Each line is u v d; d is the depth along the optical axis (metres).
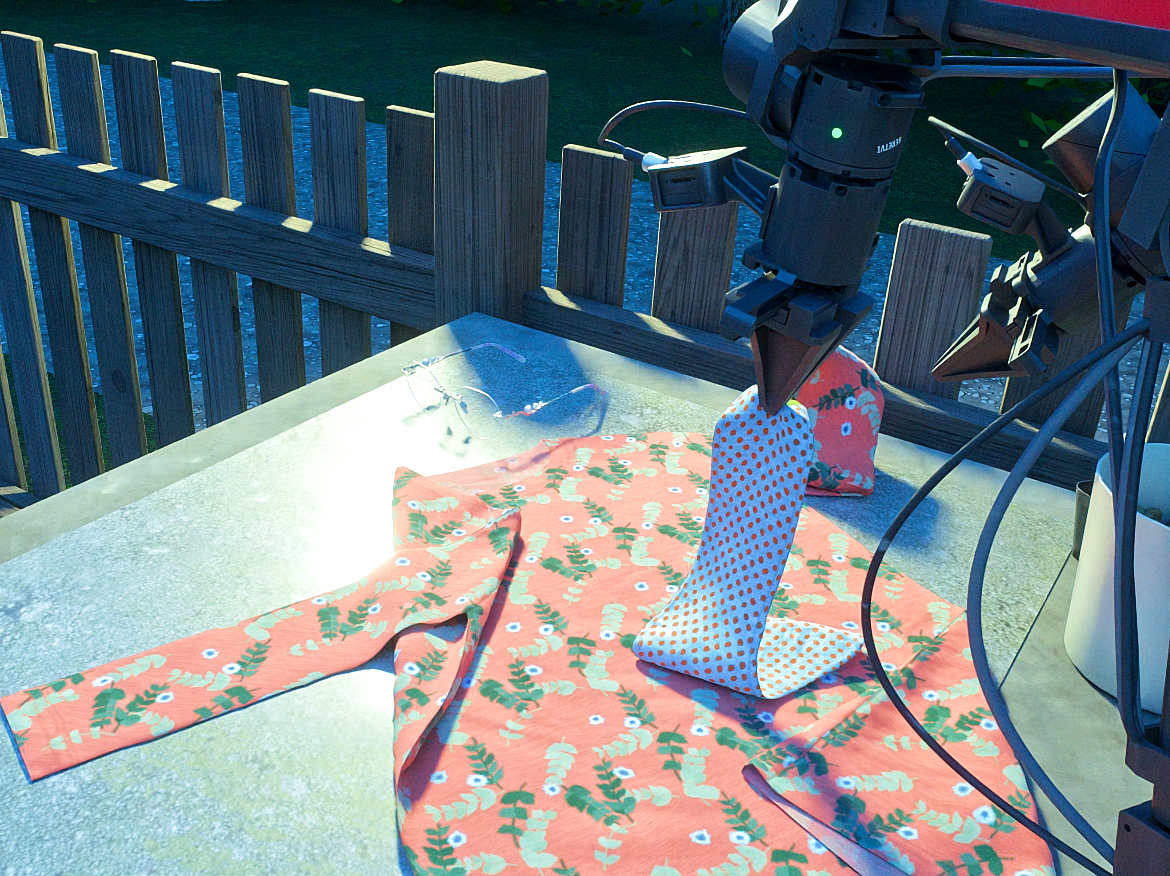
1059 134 0.733
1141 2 0.399
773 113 0.611
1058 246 0.762
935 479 0.463
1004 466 1.051
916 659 0.726
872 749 0.664
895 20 0.518
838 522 0.901
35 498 2.119
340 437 0.981
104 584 0.773
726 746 0.663
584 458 0.967
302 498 0.887
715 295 1.198
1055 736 0.691
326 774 0.628
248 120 1.483
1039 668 0.750
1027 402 0.434
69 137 1.700
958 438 1.066
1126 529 0.419
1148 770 0.432
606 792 0.625
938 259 1.057
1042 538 0.897
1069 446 1.017
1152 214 0.385
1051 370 1.036
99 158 1.679
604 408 1.061
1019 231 0.756
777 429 0.688
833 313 0.628
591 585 0.800
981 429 1.050
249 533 0.839
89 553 0.804
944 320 1.074
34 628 0.727
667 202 0.654
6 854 0.568
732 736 0.670
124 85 1.592
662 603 0.786
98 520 0.843
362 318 1.498
